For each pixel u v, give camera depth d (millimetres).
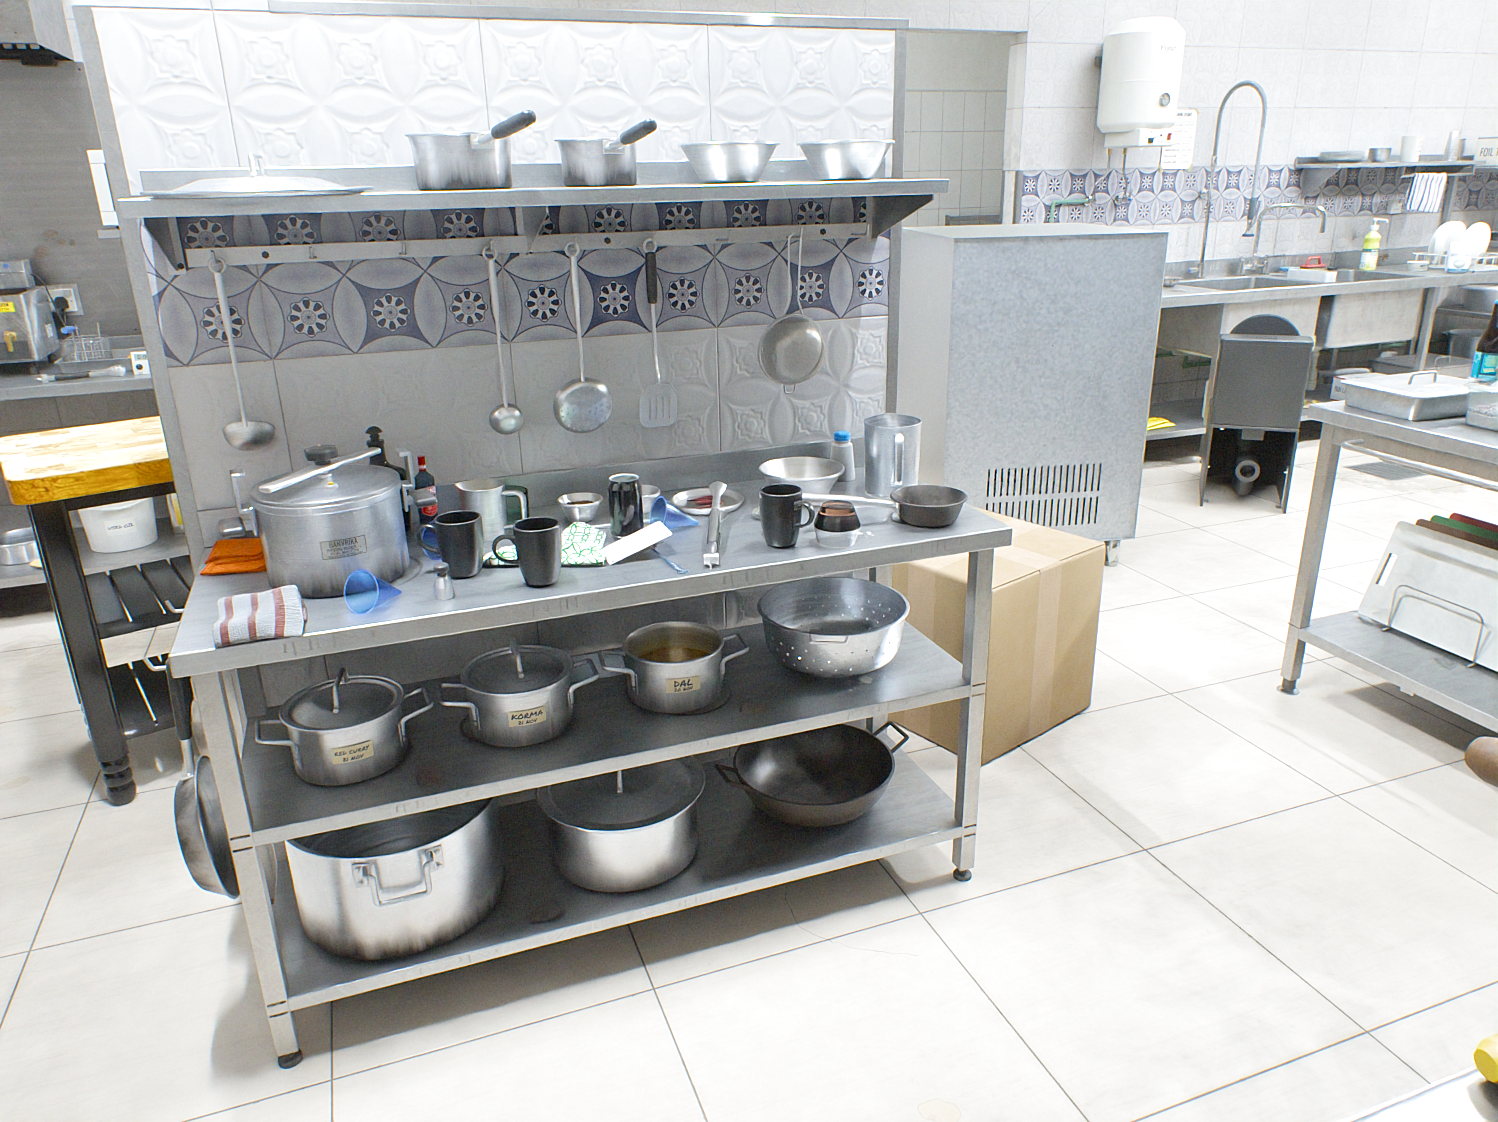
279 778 1908
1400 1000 2014
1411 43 6058
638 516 2032
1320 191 6160
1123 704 3140
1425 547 3023
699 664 2089
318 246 1950
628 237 2145
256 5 1827
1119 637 3585
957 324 3772
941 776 2788
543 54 2012
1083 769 2806
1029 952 2157
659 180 2149
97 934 2266
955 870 2396
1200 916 2250
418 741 2024
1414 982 2058
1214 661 3398
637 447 2327
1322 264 6224
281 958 1867
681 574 1865
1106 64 5219
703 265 2251
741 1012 2019
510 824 2362
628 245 2150
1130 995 2040
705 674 2106
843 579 2423
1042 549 2905
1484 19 6191
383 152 1968
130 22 1773
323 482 1803
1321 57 5869
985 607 2150
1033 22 5202
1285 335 4707
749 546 1997
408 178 1984
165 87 1818
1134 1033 1951
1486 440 2517
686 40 2096
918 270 4106
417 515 2174
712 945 2195
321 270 1993
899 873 2408
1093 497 4068
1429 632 2967
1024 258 3722
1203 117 5720
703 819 2365
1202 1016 1986
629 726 2063
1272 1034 1942
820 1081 1862
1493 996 2019
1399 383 2828
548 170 2068
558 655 2104
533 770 1917
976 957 2147
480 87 1992
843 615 2440
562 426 2200
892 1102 1817
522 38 1991
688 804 2136
